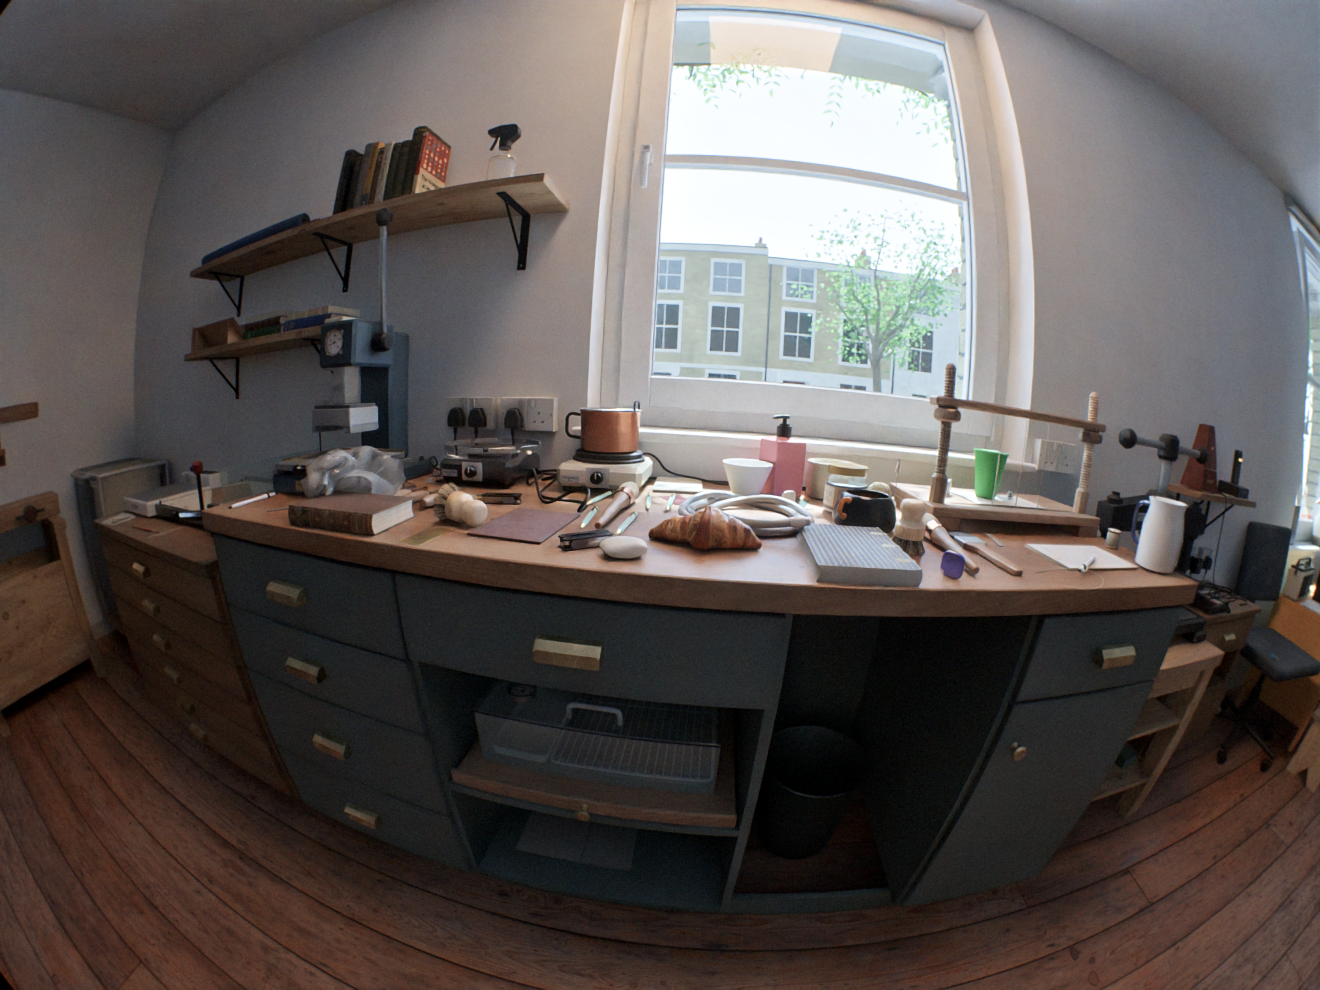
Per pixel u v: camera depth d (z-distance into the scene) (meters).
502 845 0.863
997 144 1.008
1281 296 0.754
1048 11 0.669
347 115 1.030
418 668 0.663
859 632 1.216
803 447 1.023
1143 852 0.627
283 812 0.819
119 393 1.249
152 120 0.820
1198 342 0.921
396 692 0.659
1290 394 0.842
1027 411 0.776
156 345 1.277
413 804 0.730
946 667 0.799
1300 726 0.539
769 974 0.625
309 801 0.795
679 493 1.024
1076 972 0.390
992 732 0.603
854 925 0.730
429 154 0.919
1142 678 0.543
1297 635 0.707
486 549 0.602
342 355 0.840
